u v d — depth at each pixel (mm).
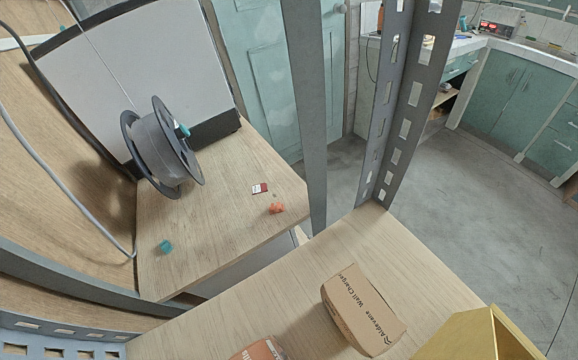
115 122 349
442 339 134
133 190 463
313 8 125
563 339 448
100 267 240
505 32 871
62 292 150
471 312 134
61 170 243
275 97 1113
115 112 338
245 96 1014
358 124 1595
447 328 145
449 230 977
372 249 233
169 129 299
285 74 1049
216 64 394
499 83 1041
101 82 292
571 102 680
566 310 514
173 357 178
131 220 391
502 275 740
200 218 361
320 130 214
